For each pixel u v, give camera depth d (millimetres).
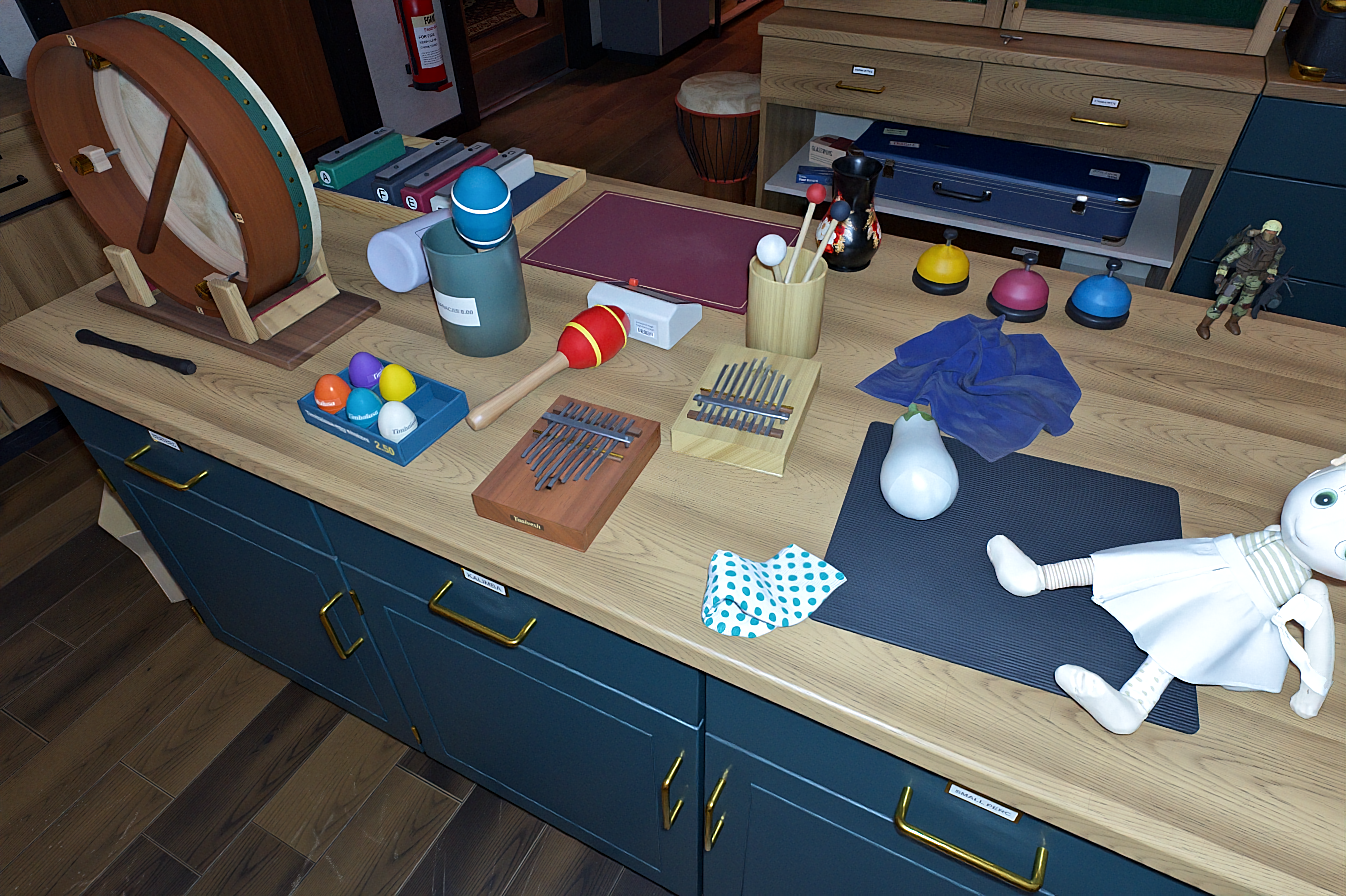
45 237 2081
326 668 1386
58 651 1733
